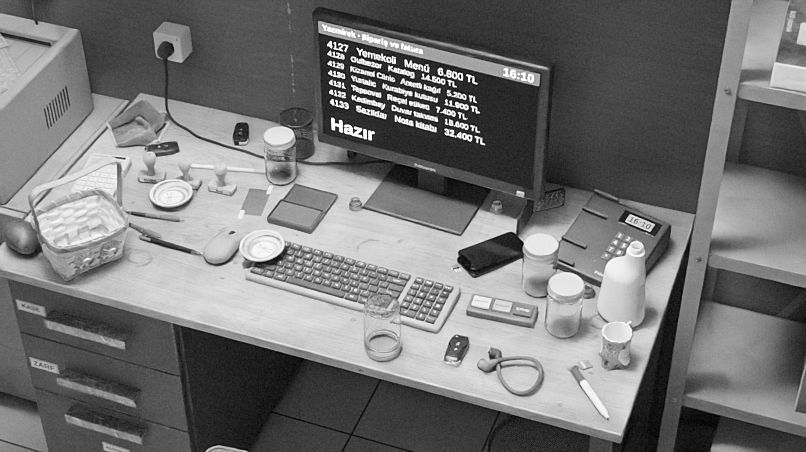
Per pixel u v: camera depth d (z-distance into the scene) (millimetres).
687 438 3481
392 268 2974
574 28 2973
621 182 3171
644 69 2971
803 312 3206
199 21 3333
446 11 3064
